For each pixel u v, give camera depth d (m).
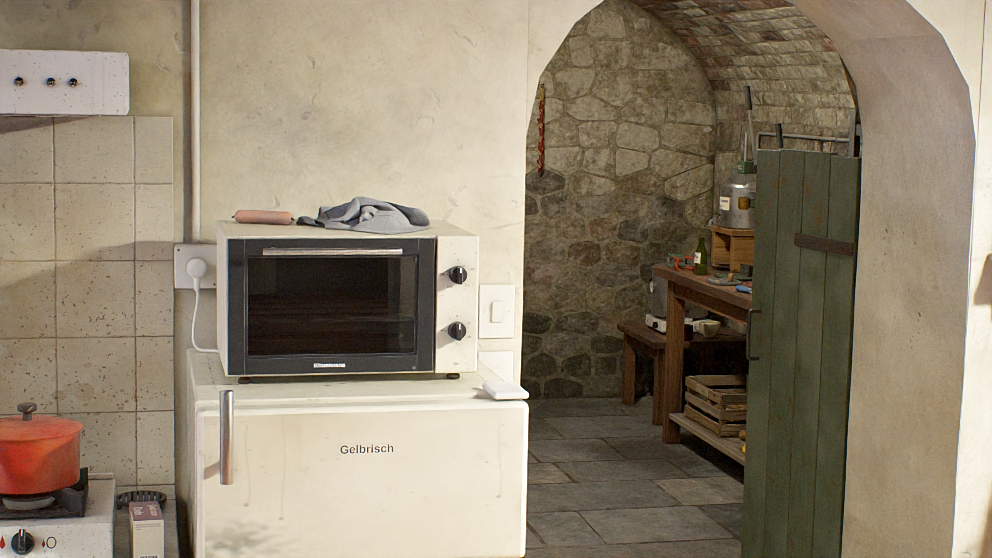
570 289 8.372
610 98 8.289
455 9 3.061
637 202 8.399
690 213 8.475
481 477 2.554
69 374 2.970
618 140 8.330
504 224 3.139
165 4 2.935
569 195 8.308
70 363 2.967
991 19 3.331
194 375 2.710
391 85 3.051
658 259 8.468
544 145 8.241
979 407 3.444
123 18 2.920
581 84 8.245
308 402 2.536
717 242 7.401
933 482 3.560
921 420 3.611
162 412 3.020
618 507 6.258
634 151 8.356
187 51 2.954
